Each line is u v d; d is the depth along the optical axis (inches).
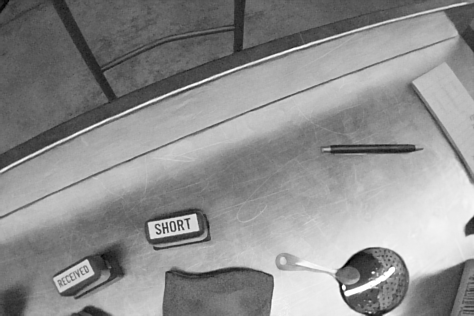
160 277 13.63
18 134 53.49
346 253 14.16
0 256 13.38
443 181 15.40
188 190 15.00
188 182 15.13
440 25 16.30
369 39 14.62
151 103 12.12
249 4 64.30
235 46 33.60
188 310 12.26
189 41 60.64
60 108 55.43
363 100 16.83
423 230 14.52
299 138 15.99
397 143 16.06
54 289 13.09
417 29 15.63
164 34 61.18
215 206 14.79
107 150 13.60
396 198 15.07
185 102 13.07
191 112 13.99
